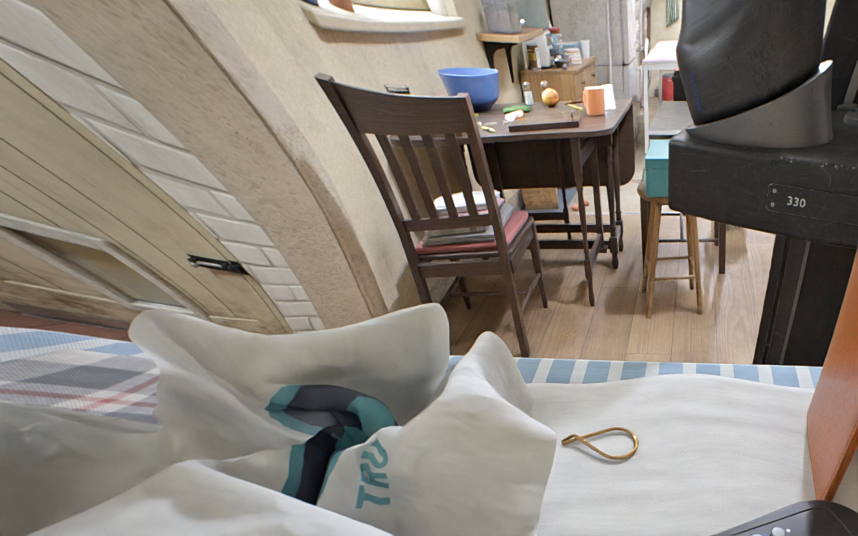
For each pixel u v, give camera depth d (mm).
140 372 385
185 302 1960
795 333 849
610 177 2084
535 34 2638
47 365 386
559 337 1995
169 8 1214
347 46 1595
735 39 406
